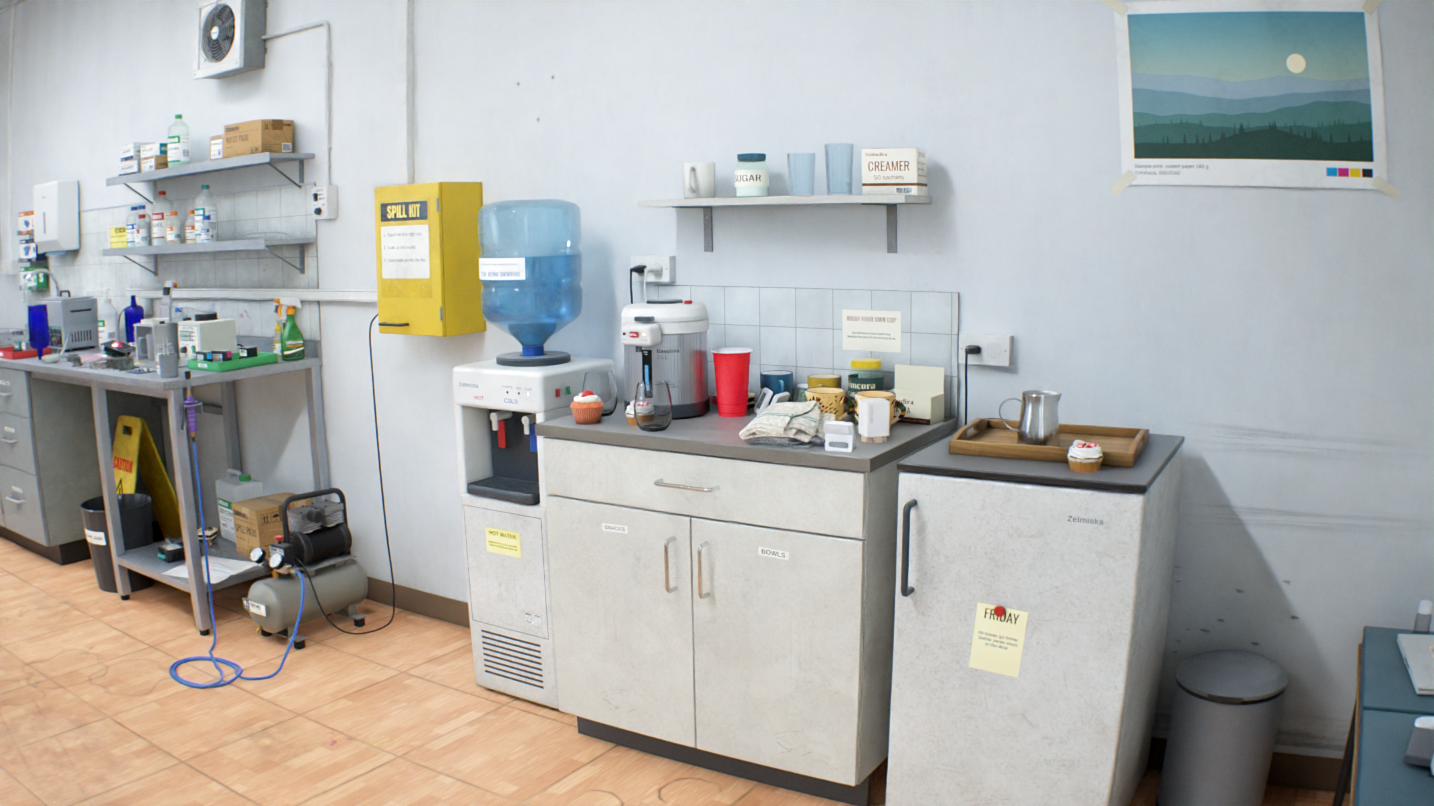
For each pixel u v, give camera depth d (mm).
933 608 2083
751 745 2397
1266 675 2051
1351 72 1989
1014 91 2397
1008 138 2421
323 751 2591
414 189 3139
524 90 3116
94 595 3664
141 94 4222
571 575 2598
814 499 2235
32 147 4868
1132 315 2329
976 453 2119
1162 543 2100
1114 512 1876
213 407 4084
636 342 2528
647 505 2453
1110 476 1915
